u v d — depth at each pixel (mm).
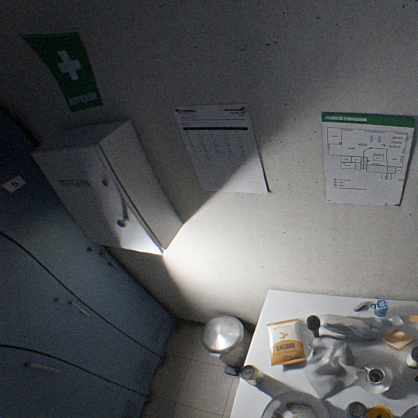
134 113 617
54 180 613
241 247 1027
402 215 841
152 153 718
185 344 1672
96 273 1039
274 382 946
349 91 571
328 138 661
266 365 993
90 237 824
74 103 571
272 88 573
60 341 769
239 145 688
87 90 546
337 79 553
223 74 549
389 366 1015
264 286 1244
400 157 686
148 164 737
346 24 467
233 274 1188
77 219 750
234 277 1208
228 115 624
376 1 429
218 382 1511
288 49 508
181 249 1077
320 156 703
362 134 647
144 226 749
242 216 895
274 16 456
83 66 489
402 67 524
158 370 1503
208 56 516
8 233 594
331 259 1039
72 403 771
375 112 604
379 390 933
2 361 588
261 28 474
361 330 1077
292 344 1038
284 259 1063
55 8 388
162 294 1465
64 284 835
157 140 684
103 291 1078
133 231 763
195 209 886
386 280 1124
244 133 660
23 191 632
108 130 585
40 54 454
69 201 681
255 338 1073
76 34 425
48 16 399
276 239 973
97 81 531
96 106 589
